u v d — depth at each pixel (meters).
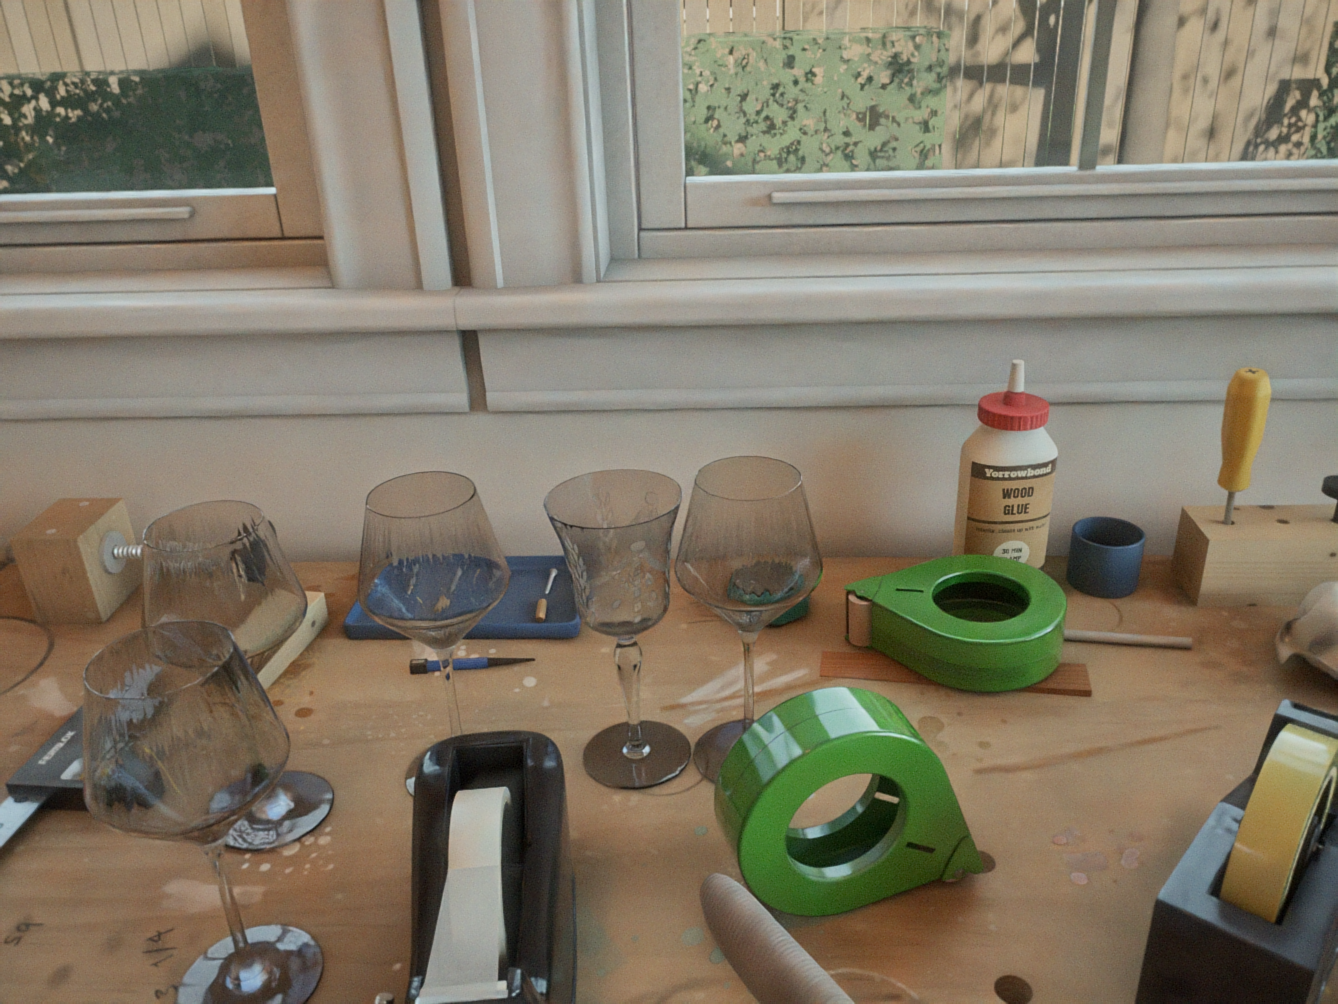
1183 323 0.948
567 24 0.870
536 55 0.881
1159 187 0.980
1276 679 0.854
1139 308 0.909
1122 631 0.920
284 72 0.985
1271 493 1.029
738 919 0.523
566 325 0.938
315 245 1.043
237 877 0.703
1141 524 1.049
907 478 1.039
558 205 0.932
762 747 0.619
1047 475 0.917
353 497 1.073
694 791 0.761
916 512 1.053
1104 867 0.684
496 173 0.918
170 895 0.691
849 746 0.604
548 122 0.903
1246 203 0.998
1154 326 0.950
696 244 1.028
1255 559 0.929
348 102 0.902
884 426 1.017
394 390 1.012
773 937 0.509
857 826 0.696
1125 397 0.984
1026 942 0.637
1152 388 0.978
